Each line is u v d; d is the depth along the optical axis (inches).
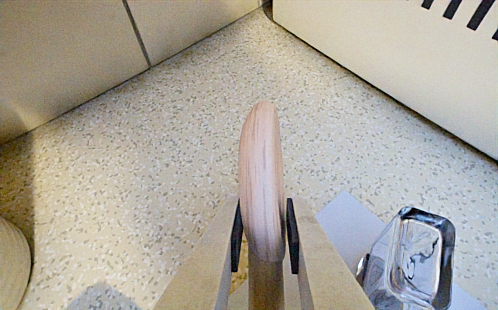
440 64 9.77
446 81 9.93
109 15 11.33
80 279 9.31
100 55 11.98
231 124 12.11
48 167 11.35
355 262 9.24
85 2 10.61
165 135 11.93
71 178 11.08
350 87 12.90
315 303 2.89
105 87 12.92
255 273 4.27
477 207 10.06
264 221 4.02
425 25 9.46
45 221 10.29
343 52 12.31
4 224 9.15
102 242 9.85
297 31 13.61
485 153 10.40
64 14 10.44
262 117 4.50
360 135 11.63
